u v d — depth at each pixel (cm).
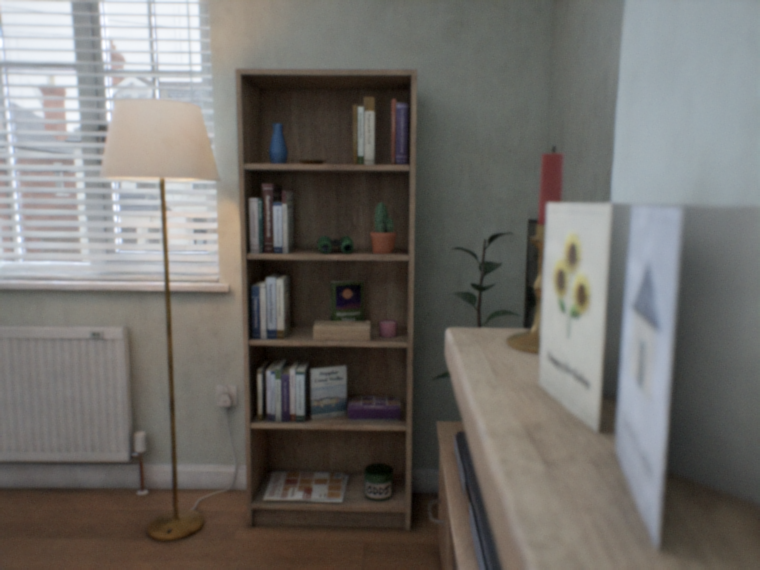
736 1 45.8
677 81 55.0
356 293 229.1
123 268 247.5
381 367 241.5
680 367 33.4
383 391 242.9
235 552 209.1
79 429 245.1
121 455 246.1
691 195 51.9
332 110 227.8
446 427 199.3
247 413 218.4
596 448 37.4
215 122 233.5
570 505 30.5
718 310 31.6
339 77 205.0
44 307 246.0
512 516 29.6
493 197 234.3
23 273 260.7
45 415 244.7
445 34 226.3
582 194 184.2
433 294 240.5
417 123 231.2
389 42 227.3
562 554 26.4
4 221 247.7
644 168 61.8
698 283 32.3
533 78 227.6
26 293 245.4
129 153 189.5
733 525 29.0
